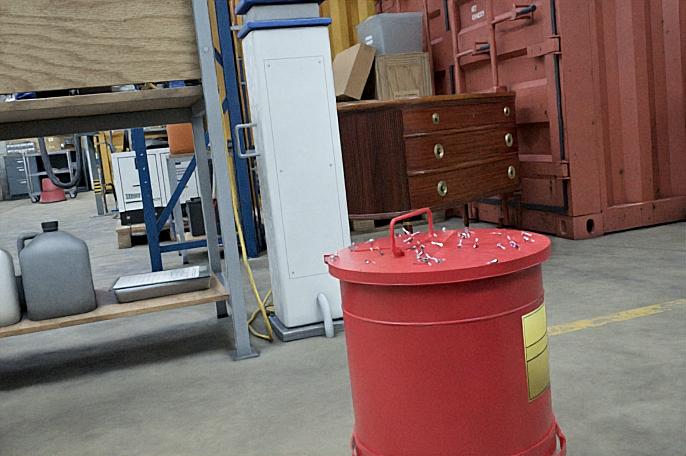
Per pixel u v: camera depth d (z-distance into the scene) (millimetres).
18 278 2253
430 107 3028
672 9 3621
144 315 2892
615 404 1555
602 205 3576
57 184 7960
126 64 2044
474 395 1067
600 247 3290
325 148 2317
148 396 1924
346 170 3056
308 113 2290
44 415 1863
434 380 1068
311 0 2275
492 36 3899
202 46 2065
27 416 1869
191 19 2088
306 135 2294
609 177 3599
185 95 2103
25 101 1973
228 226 2133
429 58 4718
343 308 1194
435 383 1068
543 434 1139
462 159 3222
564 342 2004
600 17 3508
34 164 14222
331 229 2347
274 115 2257
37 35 1967
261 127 2261
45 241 2104
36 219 8627
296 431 1592
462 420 1071
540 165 3726
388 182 2982
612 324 2122
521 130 3934
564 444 1182
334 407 1708
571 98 3464
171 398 1889
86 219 7857
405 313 1067
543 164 3698
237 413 1735
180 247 3956
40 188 14308
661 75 3661
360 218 3041
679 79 3661
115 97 2044
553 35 3406
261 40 2225
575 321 2191
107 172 11103
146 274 2423
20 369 2309
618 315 2204
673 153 3715
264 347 2265
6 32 1943
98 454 1581
